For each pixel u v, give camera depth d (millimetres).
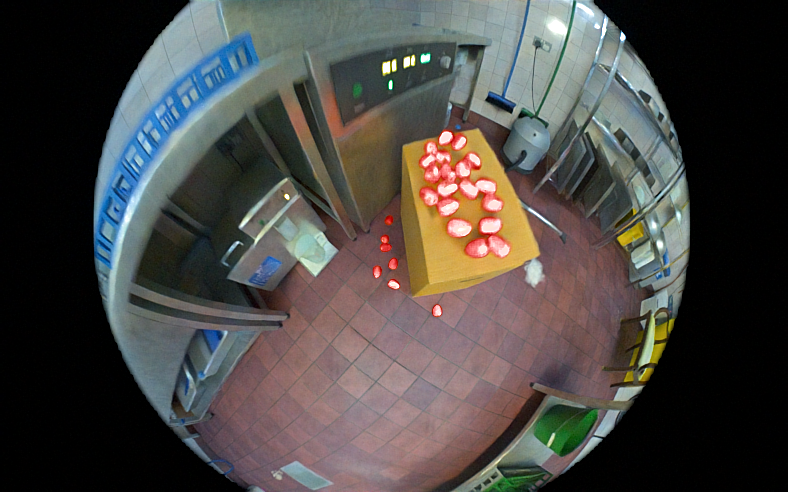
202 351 468
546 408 321
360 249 985
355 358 721
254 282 656
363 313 828
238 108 184
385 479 288
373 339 768
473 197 444
